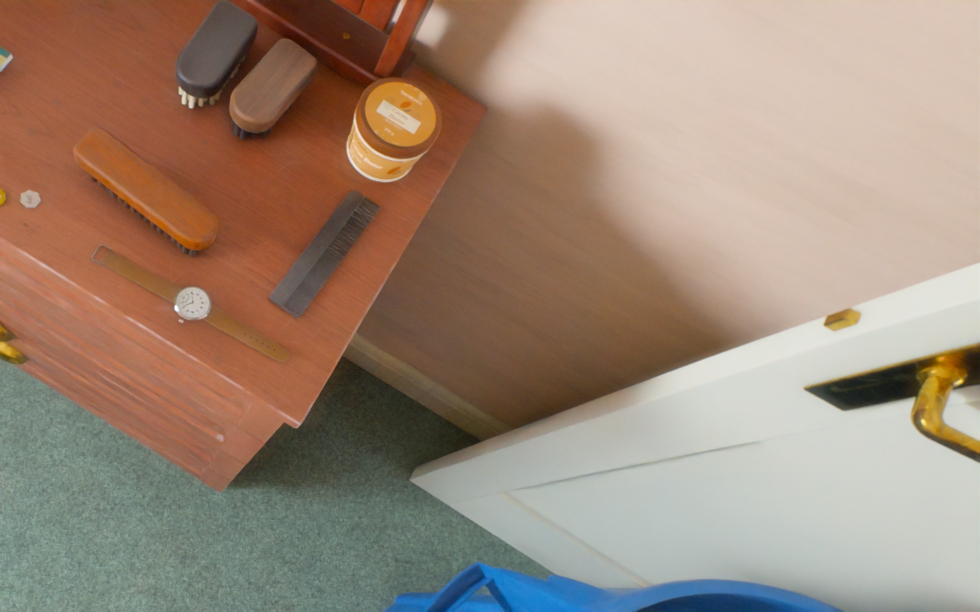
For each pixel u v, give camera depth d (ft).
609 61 2.342
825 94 2.130
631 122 2.482
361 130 2.305
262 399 2.181
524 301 3.633
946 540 2.506
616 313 3.349
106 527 4.707
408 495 5.097
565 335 3.700
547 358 3.970
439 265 3.753
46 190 2.272
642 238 2.886
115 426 4.620
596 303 3.360
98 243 2.247
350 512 4.994
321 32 2.535
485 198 3.146
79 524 4.687
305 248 2.359
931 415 1.860
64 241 2.231
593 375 3.880
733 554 3.461
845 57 2.034
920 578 2.844
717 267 2.826
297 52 2.401
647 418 2.787
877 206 2.335
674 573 4.024
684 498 3.253
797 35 2.040
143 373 2.885
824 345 2.043
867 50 2.000
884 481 2.404
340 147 2.496
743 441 2.596
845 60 2.040
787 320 2.886
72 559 4.618
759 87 2.193
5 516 4.632
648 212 2.763
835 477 2.510
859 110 2.127
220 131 2.439
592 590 2.629
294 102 2.519
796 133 2.256
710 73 2.224
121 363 2.945
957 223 2.276
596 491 3.675
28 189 2.263
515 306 3.709
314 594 4.791
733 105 2.271
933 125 2.082
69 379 3.998
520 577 2.837
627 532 3.898
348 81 2.583
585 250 3.102
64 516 4.687
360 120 2.296
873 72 2.036
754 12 2.041
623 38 2.261
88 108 2.383
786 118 2.232
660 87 2.332
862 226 2.412
